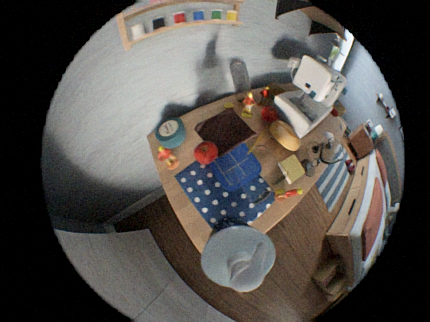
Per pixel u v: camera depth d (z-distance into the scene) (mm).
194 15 104
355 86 692
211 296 587
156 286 344
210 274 95
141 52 151
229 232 118
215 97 473
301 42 288
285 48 330
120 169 443
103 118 219
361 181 760
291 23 165
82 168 239
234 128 389
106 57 83
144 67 199
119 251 335
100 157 303
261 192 313
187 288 553
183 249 816
